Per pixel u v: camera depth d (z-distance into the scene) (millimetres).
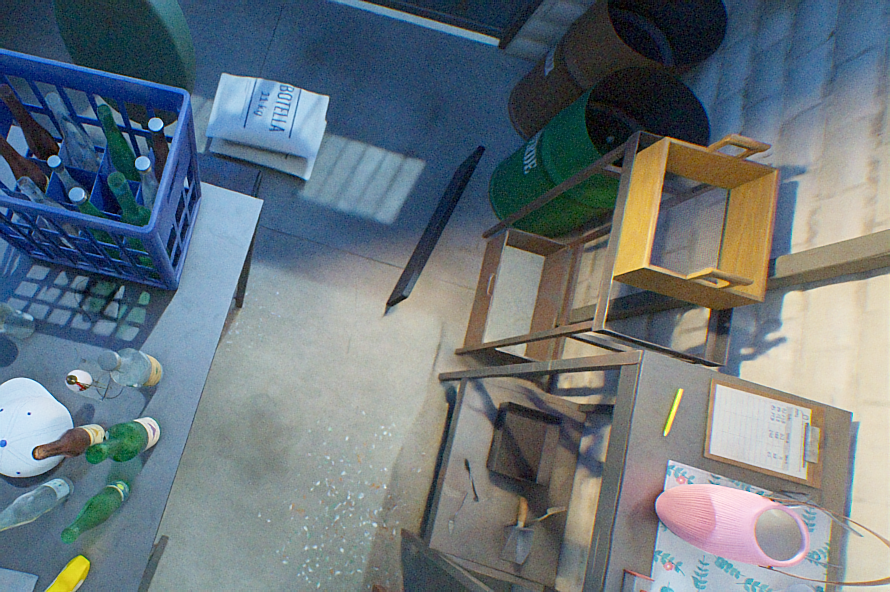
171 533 1489
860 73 953
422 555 1486
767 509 618
